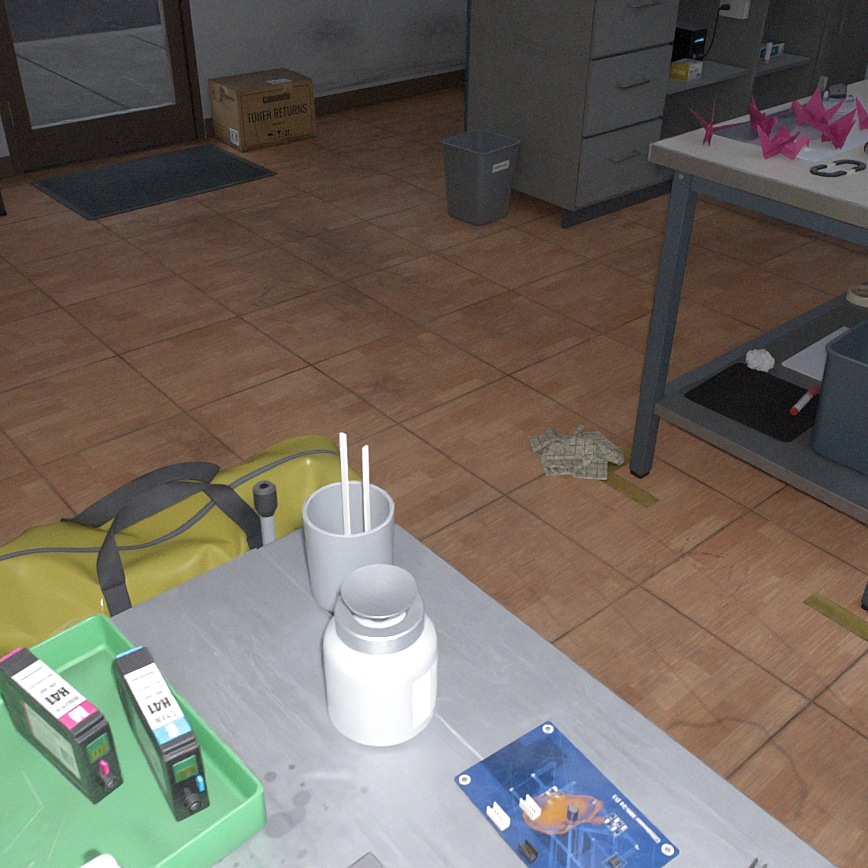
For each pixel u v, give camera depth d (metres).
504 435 2.483
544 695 0.631
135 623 0.681
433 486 2.295
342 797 0.565
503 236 3.607
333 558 0.658
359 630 0.559
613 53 3.344
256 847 0.538
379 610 0.556
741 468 2.373
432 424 2.522
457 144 3.692
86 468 2.340
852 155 1.857
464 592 0.711
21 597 1.522
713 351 2.874
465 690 0.634
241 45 4.497
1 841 0.536
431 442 2.452
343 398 2.625
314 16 4.679
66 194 3.902
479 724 0.611
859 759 1.659
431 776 0.578
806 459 2.022
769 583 2.026
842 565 2.077
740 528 2.178
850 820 1.561
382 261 3.400
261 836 0.544
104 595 1.551
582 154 3.477
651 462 2.320
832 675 1.816
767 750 1.672
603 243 3.561
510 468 2.361
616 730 0.608
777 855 0.539
